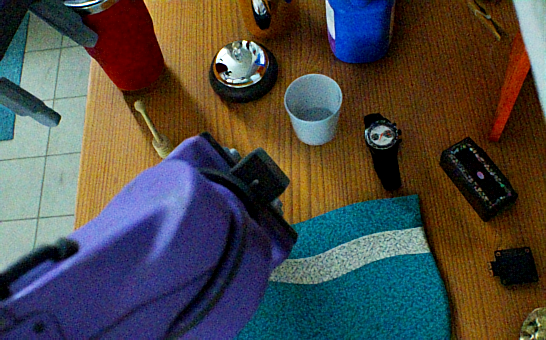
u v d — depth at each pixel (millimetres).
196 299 257
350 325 632
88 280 230
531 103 722
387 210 679
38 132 1888
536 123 710
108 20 653
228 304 261
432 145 714
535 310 589
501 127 674
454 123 723
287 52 796
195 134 759
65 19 619
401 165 708
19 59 2019
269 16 762
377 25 705
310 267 664
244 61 746
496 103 728
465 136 714
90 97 803
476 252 654
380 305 637
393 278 647
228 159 404
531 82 735
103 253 236
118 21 661
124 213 269
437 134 720
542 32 229
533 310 621
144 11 697
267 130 749
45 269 232
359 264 659
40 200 1783
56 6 610
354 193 700
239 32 820
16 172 1834
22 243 1729
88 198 738
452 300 635
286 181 389
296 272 663
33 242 1726
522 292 630
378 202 685
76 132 1871
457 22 785
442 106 735
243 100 760
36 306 215
